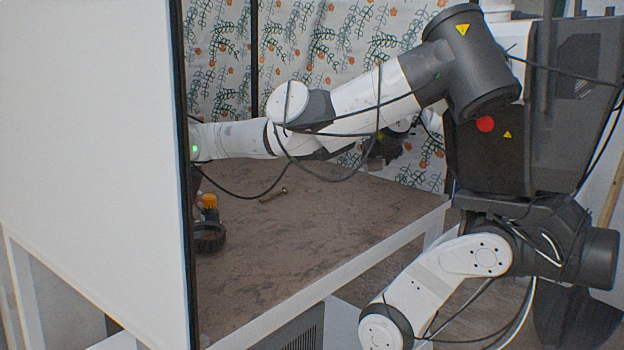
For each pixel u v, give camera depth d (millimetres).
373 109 714
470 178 944
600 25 762
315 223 1320
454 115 788
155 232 796
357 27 1577
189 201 749
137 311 907
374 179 1637
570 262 912
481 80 705
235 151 895
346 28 1604
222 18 1744
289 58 1790
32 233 1165
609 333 1881
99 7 741
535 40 808
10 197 1203
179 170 721
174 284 797
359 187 1568
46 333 1729
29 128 1024
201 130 903
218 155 918
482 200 975
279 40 1800
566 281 951
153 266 827
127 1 691
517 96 755
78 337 1830
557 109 826
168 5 643
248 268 1101
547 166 859
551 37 803
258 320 946
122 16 708
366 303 2284
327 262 1137
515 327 2159
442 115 952
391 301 1180
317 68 1719
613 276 921
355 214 1381
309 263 1130
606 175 2118
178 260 771
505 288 2440
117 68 750
